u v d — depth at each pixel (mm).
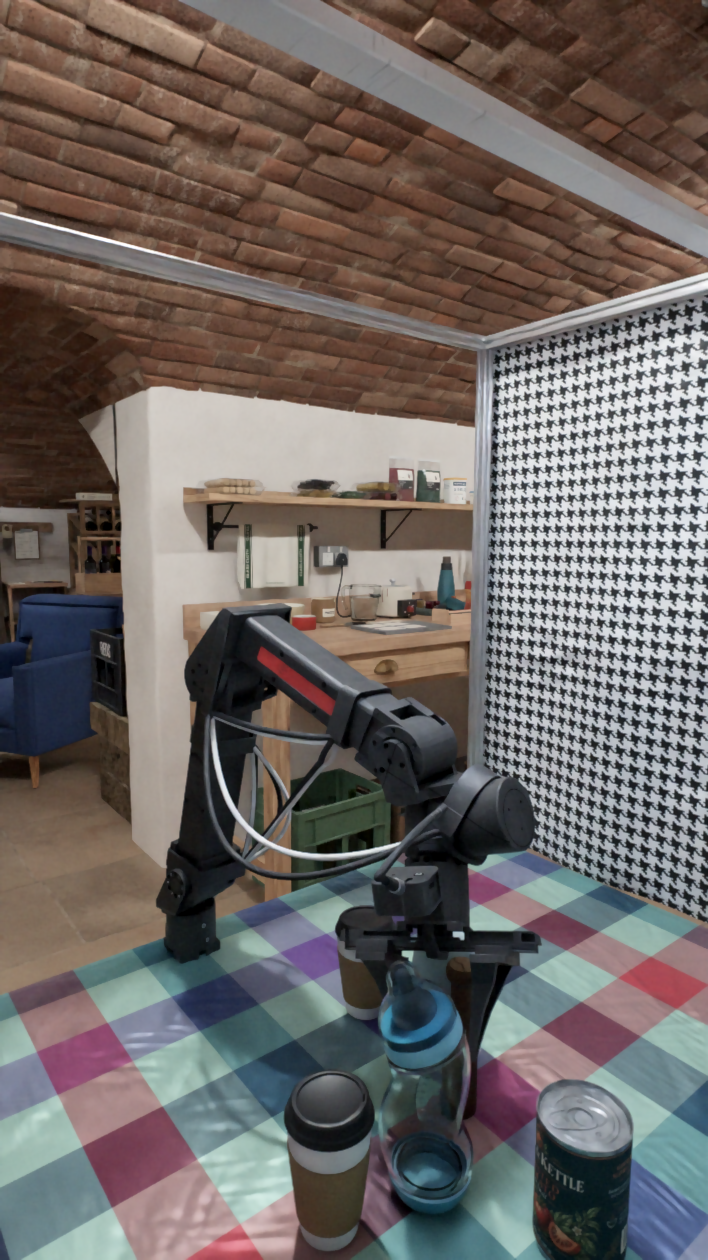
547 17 1549
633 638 1013
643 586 996
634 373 984
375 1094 670
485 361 1157
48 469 4755
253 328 2433
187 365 2470
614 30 1598
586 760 1090
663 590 976
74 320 2235
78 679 3662
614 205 700
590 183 657
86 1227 540
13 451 4470
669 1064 709
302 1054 722
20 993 817
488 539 1204
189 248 2072
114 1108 653
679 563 958
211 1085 681
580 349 1053
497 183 2106
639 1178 583
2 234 722
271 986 831
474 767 630
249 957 888
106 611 3955
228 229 2050
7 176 1730
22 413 3975
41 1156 602
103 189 1824
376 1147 612
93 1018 775
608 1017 779
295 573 2807
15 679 3399
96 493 4944
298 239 2155
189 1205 558
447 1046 531
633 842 1042
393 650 2416
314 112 1741
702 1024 768
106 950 2158
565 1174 497
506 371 1159
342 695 682
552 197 2214
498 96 1774
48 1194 567
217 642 756
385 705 672
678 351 934
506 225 2311
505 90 1766
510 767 1215
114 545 5067
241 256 2144
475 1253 521
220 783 720
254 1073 696
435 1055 527
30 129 1637
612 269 2652
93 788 3552
